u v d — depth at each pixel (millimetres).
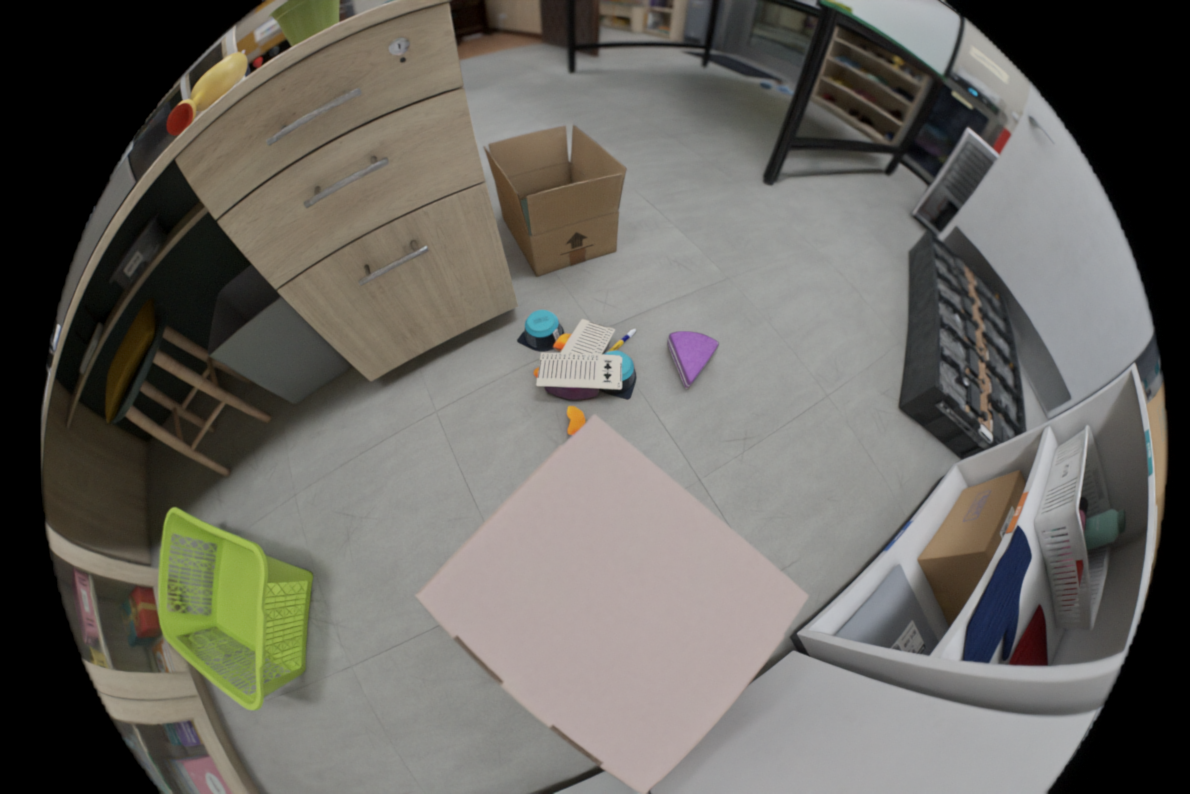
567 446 477
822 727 326
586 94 1467
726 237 1022
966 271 928
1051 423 391
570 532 440
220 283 636
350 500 713
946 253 950
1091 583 216
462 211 530
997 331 825
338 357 764
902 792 153
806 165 1279
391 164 383
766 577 425
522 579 419
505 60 1865
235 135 178
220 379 816
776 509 737
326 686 566
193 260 505
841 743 277
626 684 380
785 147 978
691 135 1292
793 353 876
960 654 273
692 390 826
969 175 796
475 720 576
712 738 444
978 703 192
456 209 520
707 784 341
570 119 1319
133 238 253
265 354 597
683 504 455
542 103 1409
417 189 446
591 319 886
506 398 806
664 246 990
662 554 434
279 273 406
